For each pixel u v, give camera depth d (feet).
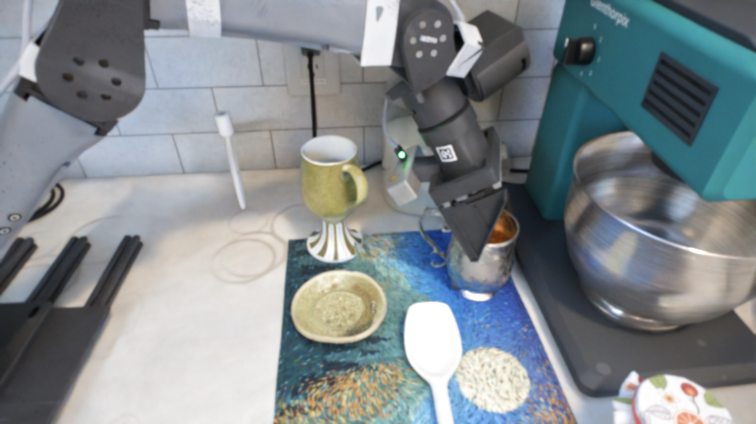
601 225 1.485
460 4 2.254
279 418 1.560
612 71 1.578
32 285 1.994
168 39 2.198
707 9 1.278
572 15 1.814
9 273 2.006
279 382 1.660
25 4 0.975
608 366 1.612
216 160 2.616
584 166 1.816
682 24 1.285
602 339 1.697
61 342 1.678
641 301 1.524
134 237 2.134
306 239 2.237
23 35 0.994
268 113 2.480
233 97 2.405
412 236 2.268
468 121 1.563
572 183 1.651
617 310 1.772
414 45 1.322
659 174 1.914
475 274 1.835
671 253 1.353
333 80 2.392
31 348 1.656
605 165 1.892
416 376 1.684
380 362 1.727
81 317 1.762
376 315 1.825
